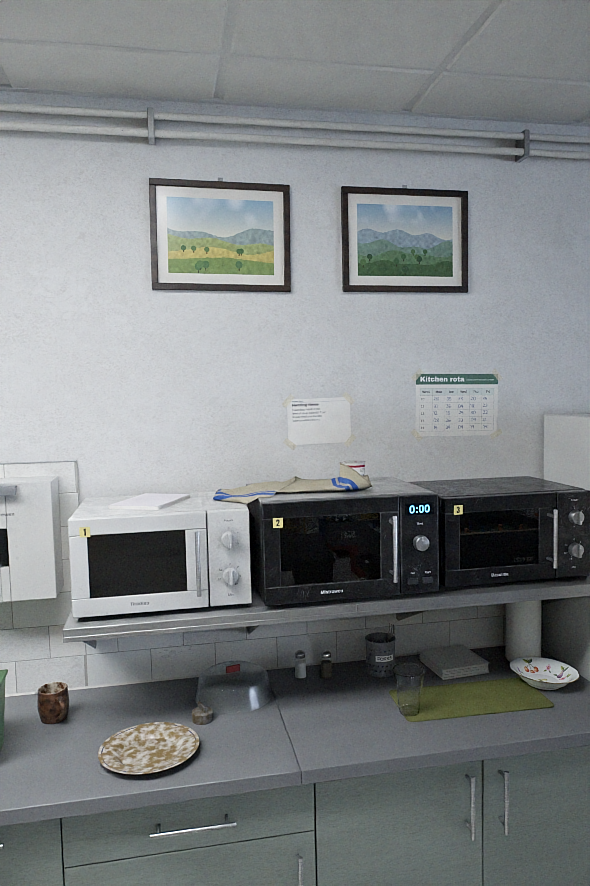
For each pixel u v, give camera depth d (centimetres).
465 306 227.7
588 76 194.1
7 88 193.3
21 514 190.7
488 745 172.3
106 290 204.6
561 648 228.5
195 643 217.0
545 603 225.7
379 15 160.1
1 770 165.5
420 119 219.8
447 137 222.1
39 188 198.8
